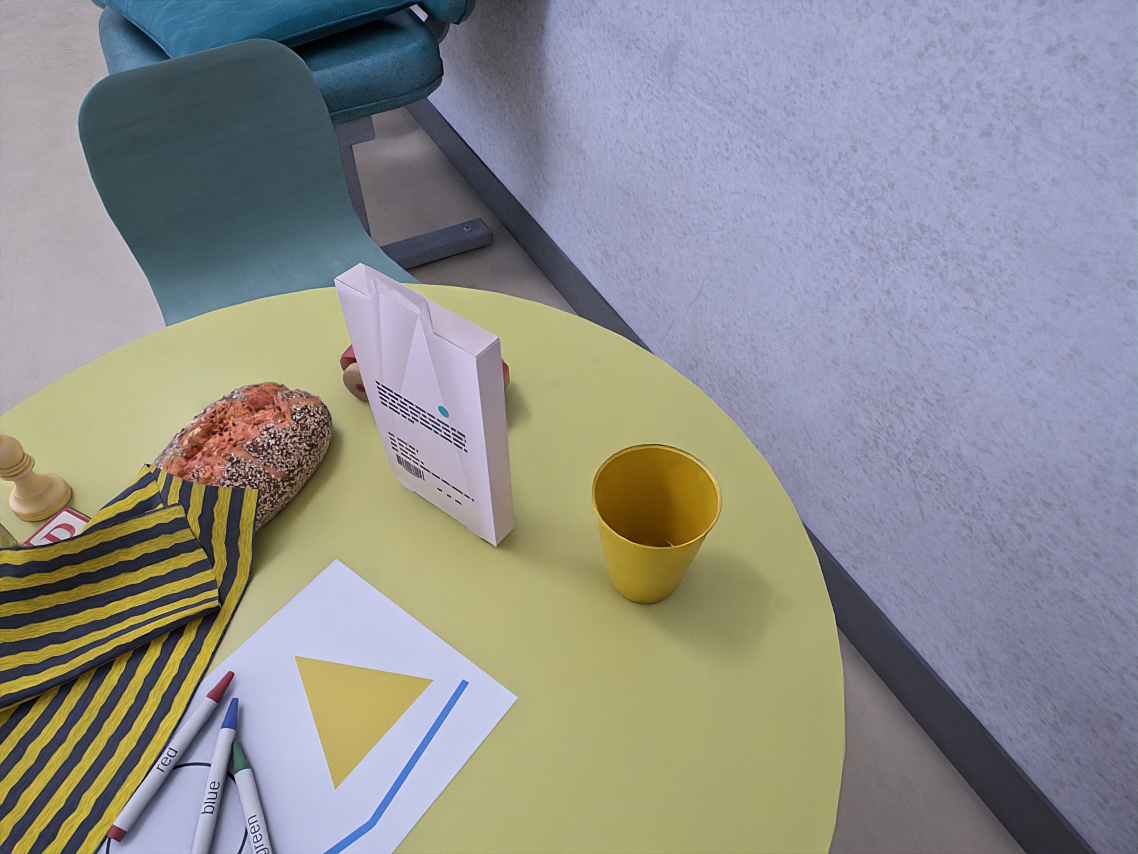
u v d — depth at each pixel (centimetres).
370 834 38.9
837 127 70.6
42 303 140.8
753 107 79.6
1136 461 56.5
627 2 92.8
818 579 48.6
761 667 44.8
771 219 83.3
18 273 146.6
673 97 91.3
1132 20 46.9
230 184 90.3
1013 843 82.3
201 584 47.9
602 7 98.0
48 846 38.4
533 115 127.5
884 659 92.2
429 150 176.7
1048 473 63.5
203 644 45.5
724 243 92.5
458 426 43.0
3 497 52.7
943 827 83.3
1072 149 52.8
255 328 64.2
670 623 46.6
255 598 47.7
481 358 38.0
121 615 46.5
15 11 229.3
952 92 59.2
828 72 69.3
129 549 47.7
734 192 87.3
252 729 42.4
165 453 49.8
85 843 38.5
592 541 50.4
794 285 83.7
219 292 93.0
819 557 96.9
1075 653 67.5
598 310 130.3
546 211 136.7
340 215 99.2
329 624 46.5
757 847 38.6
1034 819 78.7
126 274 146.5
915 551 81.4
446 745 41.8
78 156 174.8
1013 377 63.3
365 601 47.5
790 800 40.0
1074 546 63.7
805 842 38.7
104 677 44.2
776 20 72.6
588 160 115.9
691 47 85.1
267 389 54.1
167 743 41.8
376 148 177.3
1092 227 53.4
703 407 58.3
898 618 88.0
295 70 88.3
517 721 42.7
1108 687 65.7
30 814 39.4
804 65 71.5
